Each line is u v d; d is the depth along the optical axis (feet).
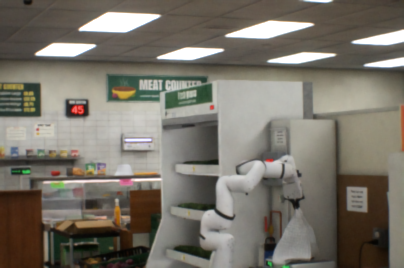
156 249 18.493
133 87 42.159
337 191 15.752
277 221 15.814
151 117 42.524
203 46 36.607
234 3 26.046
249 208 15.877
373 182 14.456
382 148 14.388
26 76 40.057
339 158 15.680
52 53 37.928
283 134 15.566
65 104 40.792
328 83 46.699
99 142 41.422
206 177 19.003
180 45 36.198
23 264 28.968
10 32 31.281
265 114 16.052
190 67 43.433
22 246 28.970
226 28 31.077
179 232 18.716
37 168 40.170
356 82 47.439
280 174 13.421
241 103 15.857
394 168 11.615
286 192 14.129
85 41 34.231
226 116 15.728
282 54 40.000
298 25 30.613
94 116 41.348
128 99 42.042
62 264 24.013
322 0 25.502
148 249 22.216
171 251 18.221
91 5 25.941
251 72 44.816
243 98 15.875
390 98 48.349
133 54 39.159
